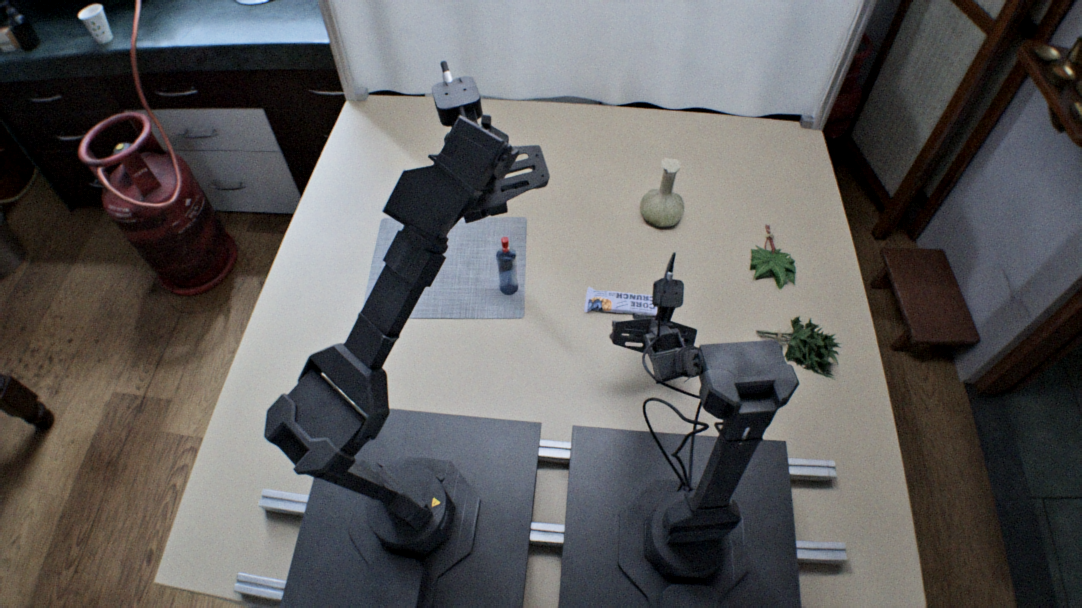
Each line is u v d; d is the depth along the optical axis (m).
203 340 2.057
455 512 0.959
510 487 0.992
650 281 1.273
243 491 1.019
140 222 1.821
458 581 0.907
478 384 1.140
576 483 0.995
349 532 0.939
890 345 2.031
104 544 1.644
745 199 1.407
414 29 1.476
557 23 1.442
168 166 1.865
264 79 1.822
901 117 2.046
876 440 1.066
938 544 1.643
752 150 1.504
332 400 0.588
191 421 1.882
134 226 1.831
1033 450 1.796
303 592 0.893
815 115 1.535
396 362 1.166
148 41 1.734
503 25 1.435
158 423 1.875
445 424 1.055
